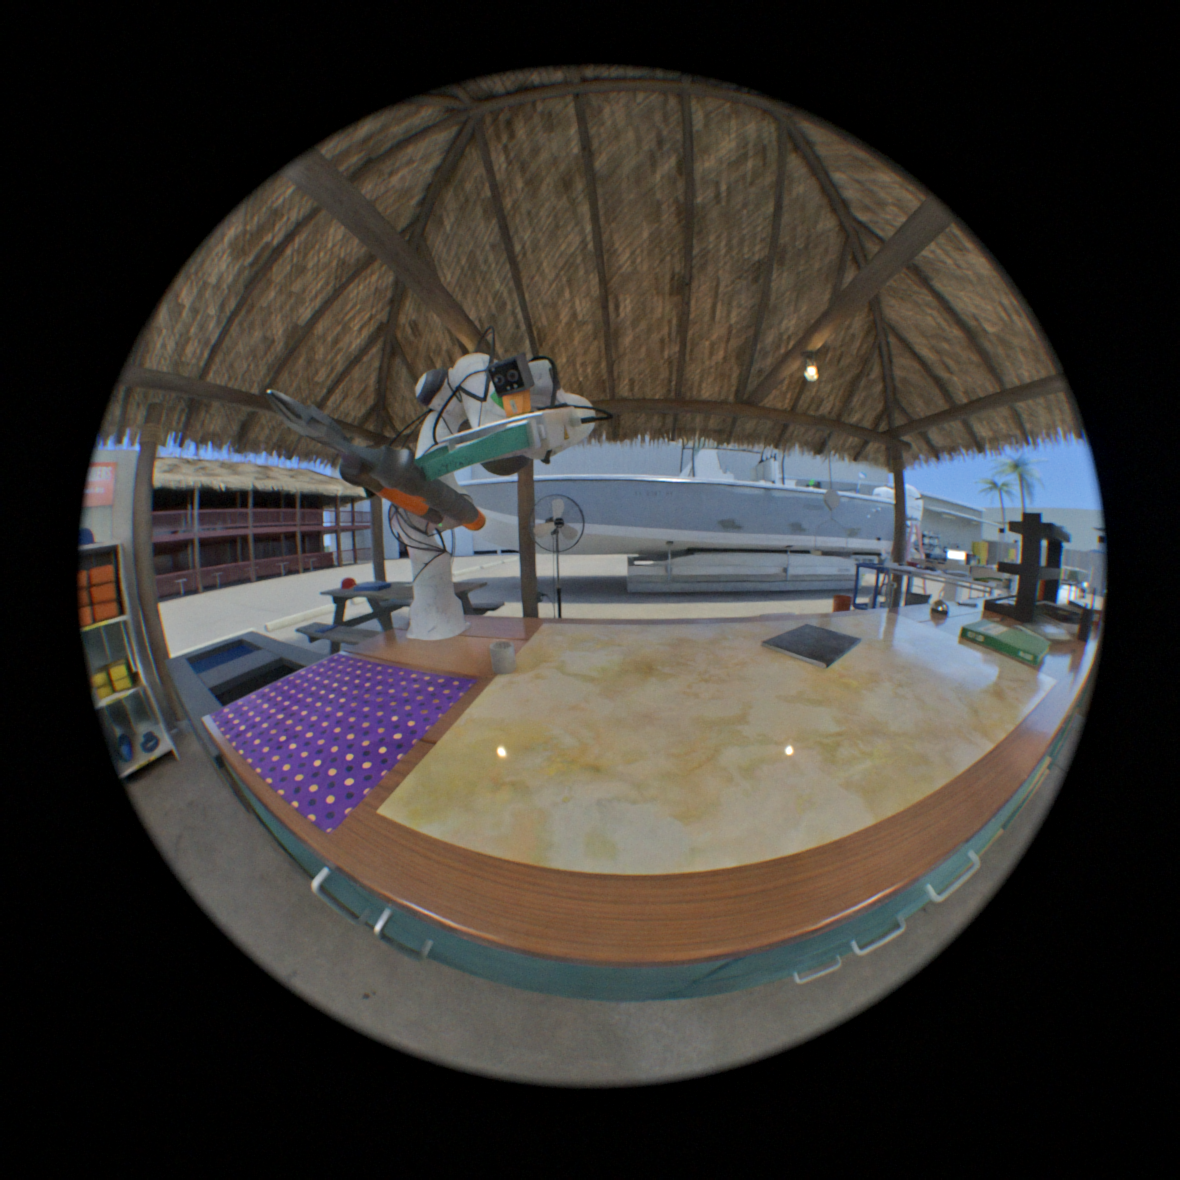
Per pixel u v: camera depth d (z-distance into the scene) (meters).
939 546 6.993
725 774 0.243
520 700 0.415
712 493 4.535
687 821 0.192
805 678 0.410
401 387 2.545
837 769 0.203
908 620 0.580
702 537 4.730
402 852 0.140
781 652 0.527
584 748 0.308
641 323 2.053
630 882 0.140
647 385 2.683
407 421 3.022
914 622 0.555
